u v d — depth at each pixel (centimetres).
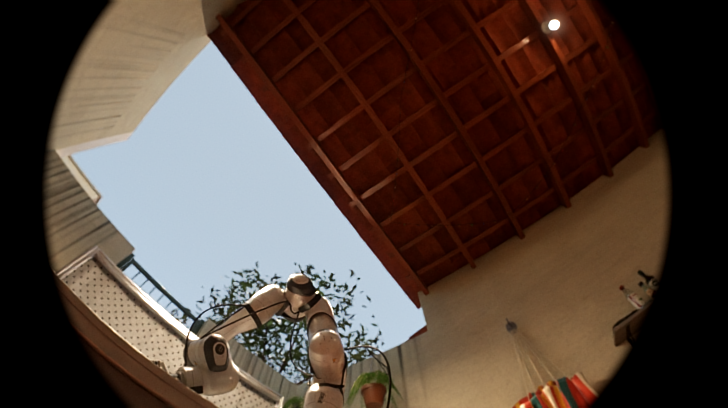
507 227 244.0
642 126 189.8
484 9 192.0
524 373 139.2
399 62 208.2
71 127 160.3
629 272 137.6
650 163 181.2
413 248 256.1
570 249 186.3
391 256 255.5
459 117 216.5
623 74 179.4
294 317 99.8
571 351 129.8
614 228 169.4
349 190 230.1
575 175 218.4
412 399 172.1
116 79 164.6
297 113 228.3
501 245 242.8
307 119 229.8
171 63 206.8
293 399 196.7
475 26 184.0
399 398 178.8
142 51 163.1
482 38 186.2
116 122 212.3
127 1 113.8
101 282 118.0
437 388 168.2
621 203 179.5
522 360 146.9
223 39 214.2
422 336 216.5
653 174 171.8
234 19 202.7
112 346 24.6
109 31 121.7
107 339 24.5
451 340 195.3
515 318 174.8
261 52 216.0
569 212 214.6
